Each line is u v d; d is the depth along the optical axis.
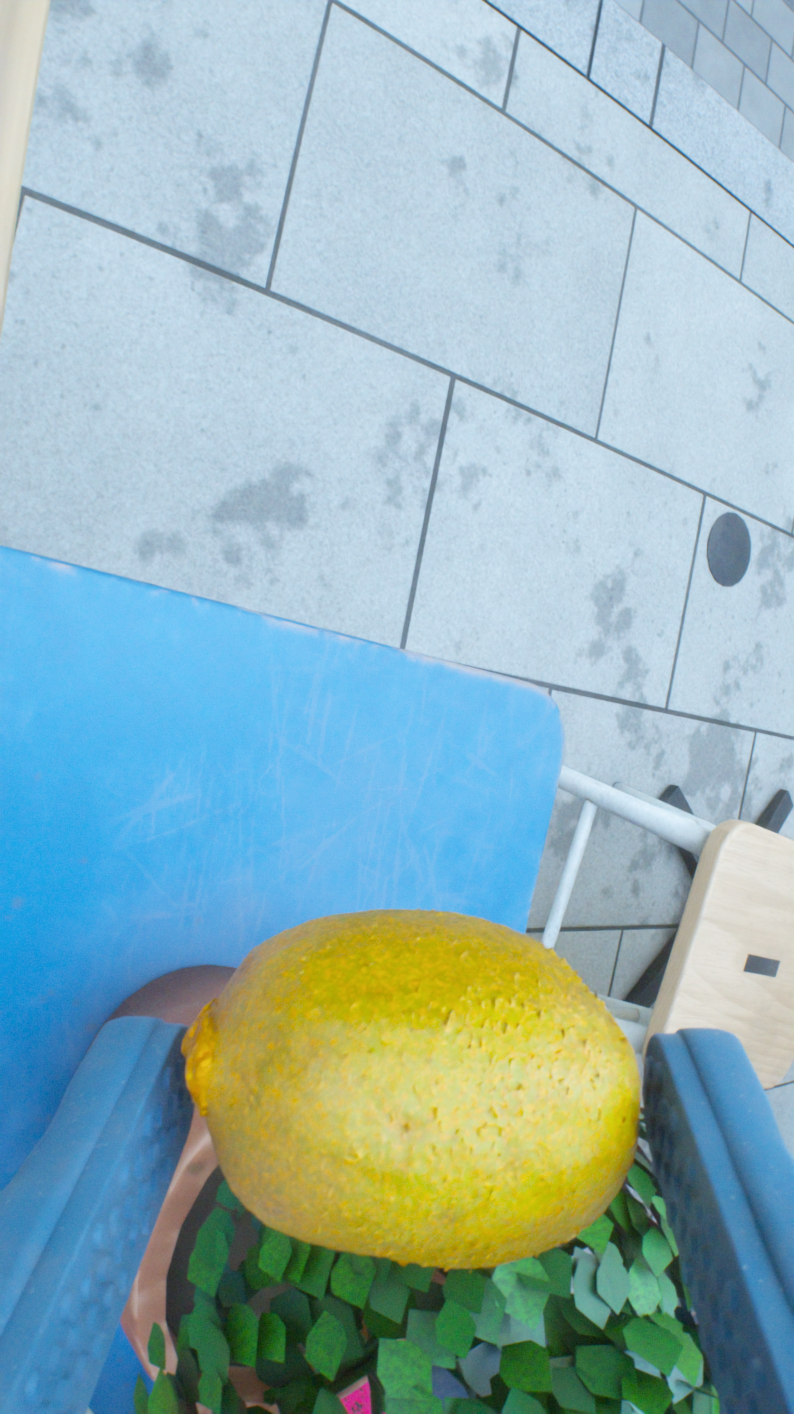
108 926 0.307
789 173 1.686
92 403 0.996
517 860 0.417
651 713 1.622
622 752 1.588
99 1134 0.097
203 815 0.323
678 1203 0.101
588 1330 0.170
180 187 1.020
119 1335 0.326
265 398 1.118
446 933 0.112
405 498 1.258
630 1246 0.186
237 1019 0.104
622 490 1.510
